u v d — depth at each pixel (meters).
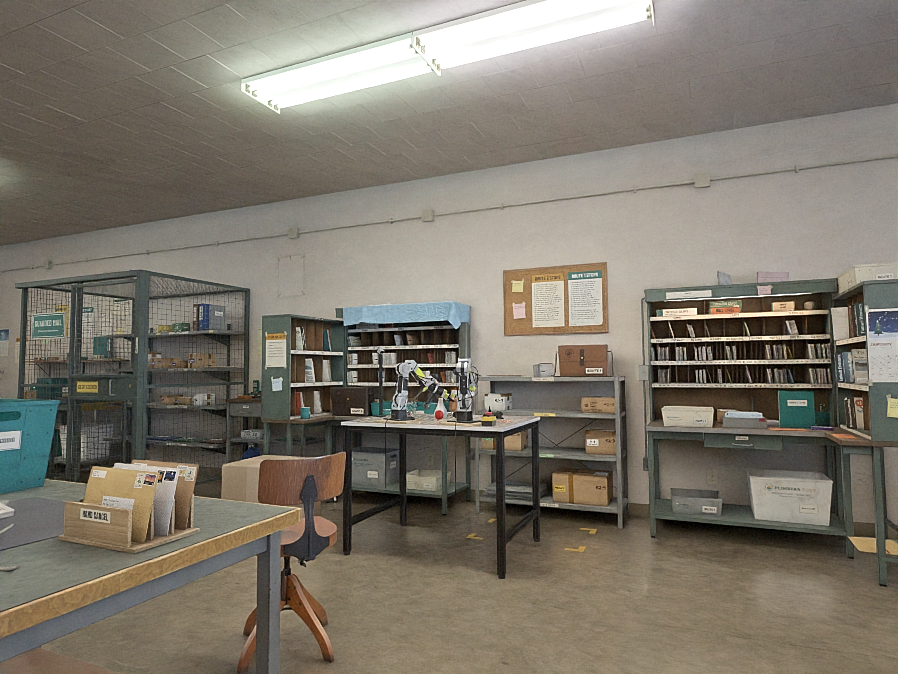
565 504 4.386
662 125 4.352
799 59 3.432
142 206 6.385
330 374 5.268
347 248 5.840
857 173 4.086
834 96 3.906
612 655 2.352
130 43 3.214
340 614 2.766
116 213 6.660
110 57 3.356
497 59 3.408
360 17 2.993
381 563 3.491
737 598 2.923
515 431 3.491
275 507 1.607
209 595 3.012
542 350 4.957
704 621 2.661
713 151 4.480
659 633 2.544
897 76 3.642
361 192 5.805
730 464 4.321
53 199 6.102
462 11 2.948
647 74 3.595
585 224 4.861
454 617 2.723
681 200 4.558
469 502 5.074
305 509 2.281
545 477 4.891
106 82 3.646
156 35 3.139
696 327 4.446
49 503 1.666
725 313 4.221
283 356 4.762
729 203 4.415
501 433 3.260
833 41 3.244
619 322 4.706
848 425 3.544
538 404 4.948
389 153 4.875
